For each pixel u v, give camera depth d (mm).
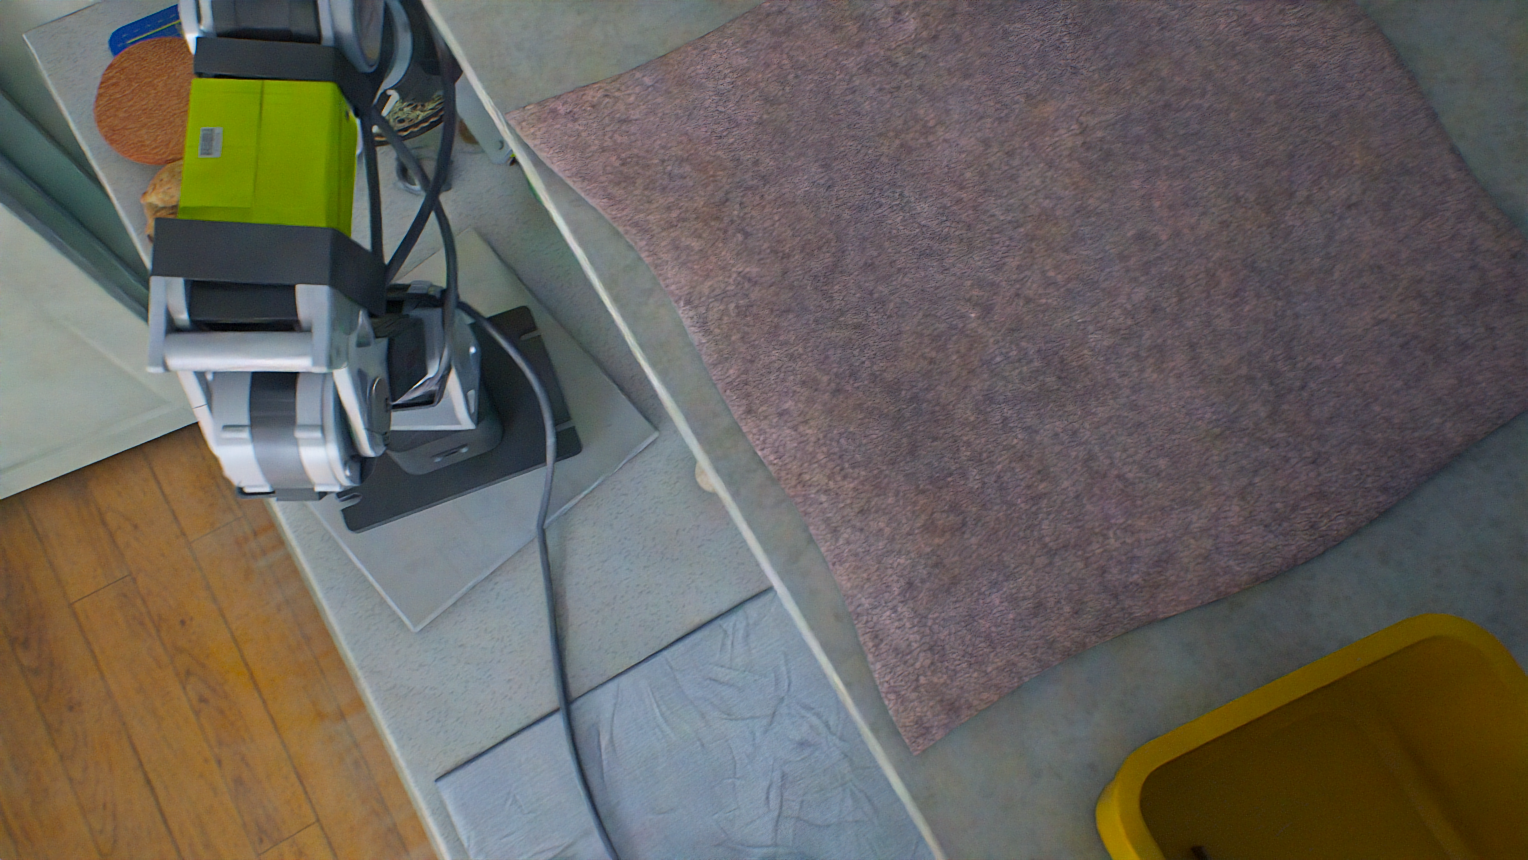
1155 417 496
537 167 533
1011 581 477
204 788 1780
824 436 492
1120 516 484
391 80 761
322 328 596
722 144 531
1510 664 398
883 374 502
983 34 546
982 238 519
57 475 1888
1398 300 510
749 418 495
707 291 511
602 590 956
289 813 1770
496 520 962
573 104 535
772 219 522
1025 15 548
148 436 1896
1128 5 549
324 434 637
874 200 524
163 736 1801
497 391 982
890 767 462
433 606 943
